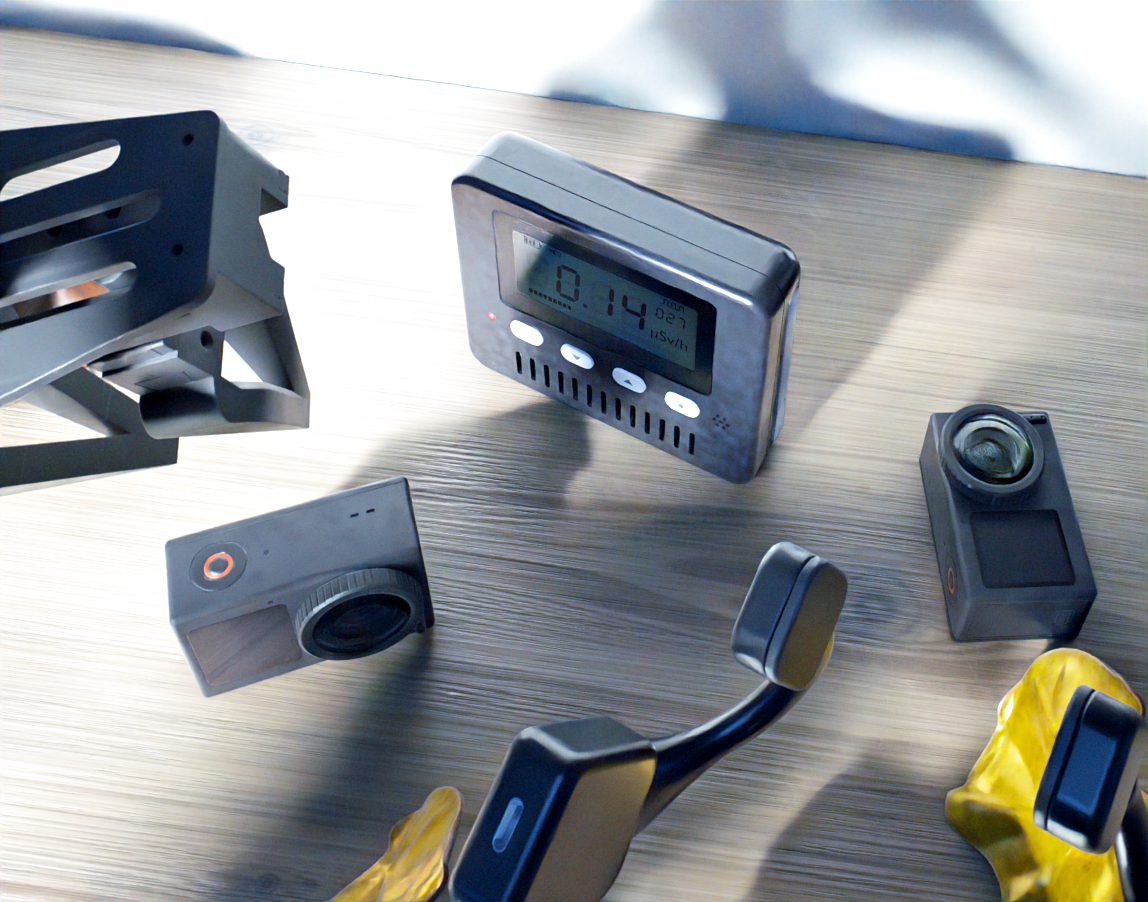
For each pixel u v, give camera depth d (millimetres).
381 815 368
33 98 561
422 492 442
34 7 590
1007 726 387
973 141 590
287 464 445
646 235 406
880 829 378
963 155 590
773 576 227
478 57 585
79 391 343
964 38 553
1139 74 557
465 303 460
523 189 416
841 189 567
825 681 408
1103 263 549
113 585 409
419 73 594
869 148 588
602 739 243
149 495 432
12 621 398
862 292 525
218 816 364
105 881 350
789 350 430
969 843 375
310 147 555
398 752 381
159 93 570
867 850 373
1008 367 505
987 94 571
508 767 231
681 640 413
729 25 560
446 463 451
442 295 504
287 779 372
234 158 265
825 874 368
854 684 408
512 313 450
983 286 534
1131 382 505
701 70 578
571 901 237
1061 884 351
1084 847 195
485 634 409
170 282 249
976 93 572
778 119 592
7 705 380
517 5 564
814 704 402
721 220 415
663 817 374
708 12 556
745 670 408
